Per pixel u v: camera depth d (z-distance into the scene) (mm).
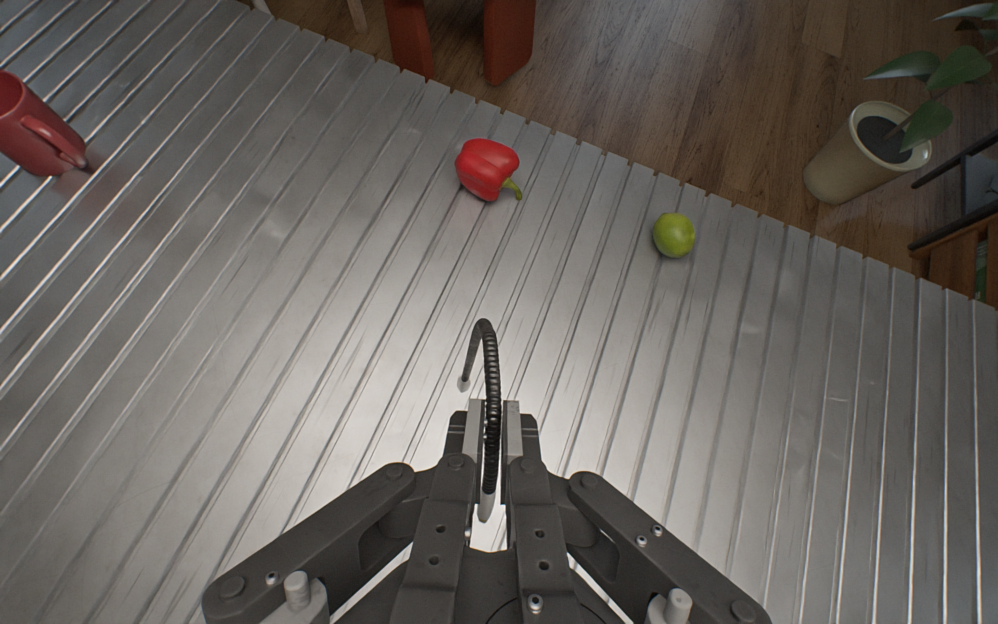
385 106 696
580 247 653
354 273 597
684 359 613
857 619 527
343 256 603
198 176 617
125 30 685
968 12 1200
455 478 134
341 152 658
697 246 679
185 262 575
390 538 136
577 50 1793
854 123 1496
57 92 640
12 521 461
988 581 561
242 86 676
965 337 681
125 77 657
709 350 622
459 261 635
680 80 1806
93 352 525
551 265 637
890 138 1499
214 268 576
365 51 1660
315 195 633
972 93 1999
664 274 654
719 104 1787
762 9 2020
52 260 555
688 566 109
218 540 477
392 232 624
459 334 588
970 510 589
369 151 664
